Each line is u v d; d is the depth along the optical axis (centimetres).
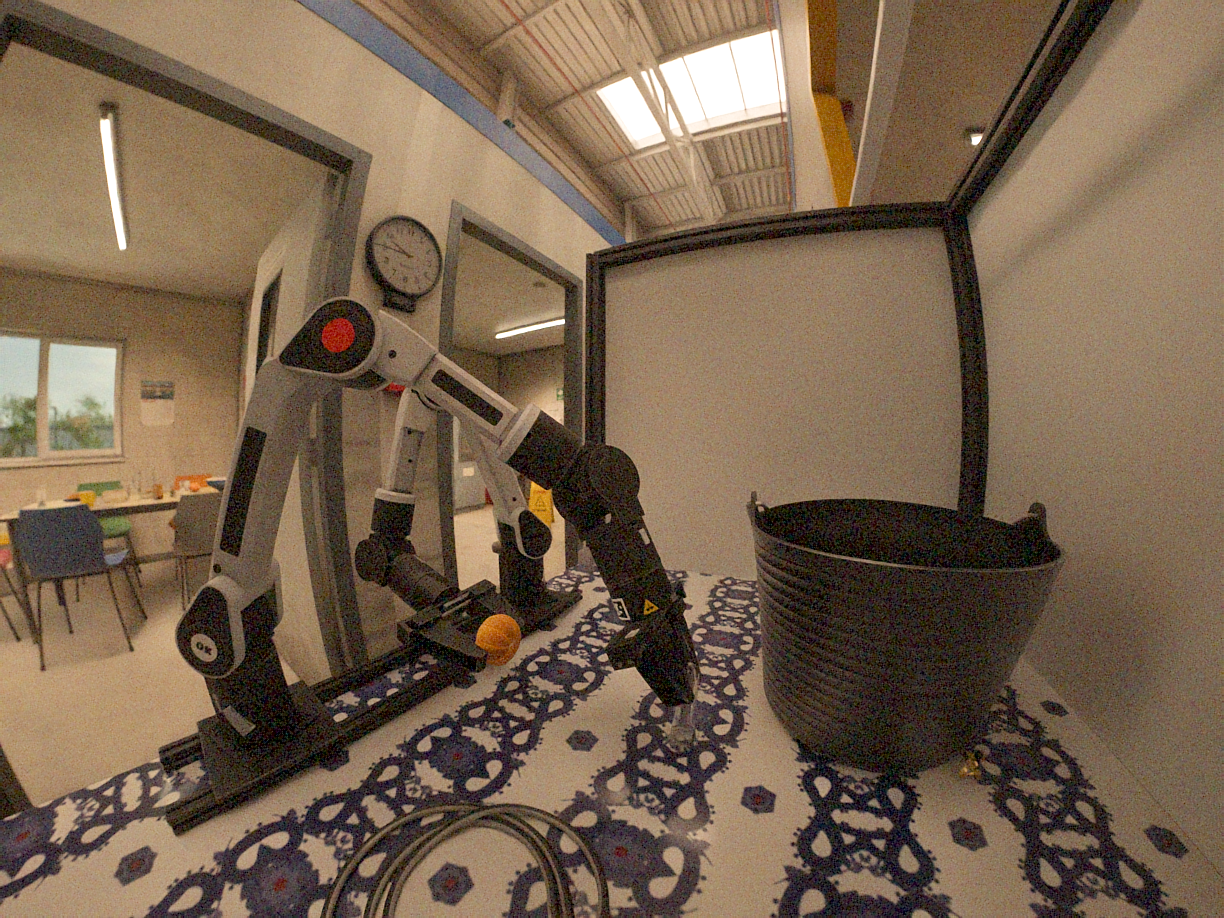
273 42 50.7
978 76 76.7
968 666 18.3
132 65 27.2
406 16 337.4
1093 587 21.9
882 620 21.5
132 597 140.8
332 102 71.5
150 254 146.1
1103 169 15.6
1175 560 12.7
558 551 343.5
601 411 90.6
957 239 47.1
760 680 40.6
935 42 71.2
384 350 24.8
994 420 45.9
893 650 21.1
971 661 18.1
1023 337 35.9
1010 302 37.8
